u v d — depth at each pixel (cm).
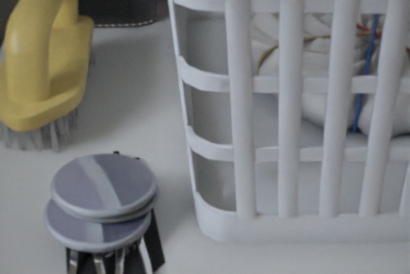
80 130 48.1
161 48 59.6
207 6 29.6
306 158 34.9
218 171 43.7
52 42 51.4
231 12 29.6
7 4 108.3
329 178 35.8
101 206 36.7
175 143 47.1
